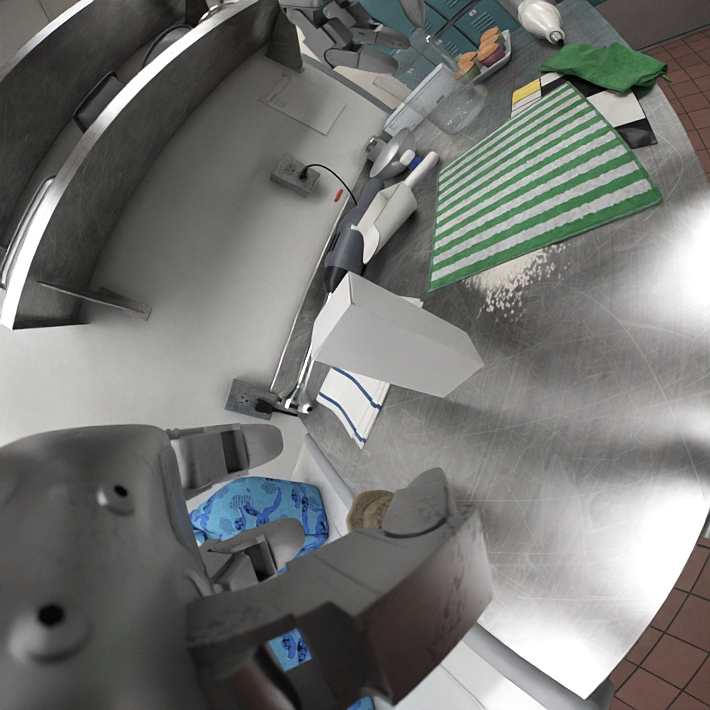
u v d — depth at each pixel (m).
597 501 0.101
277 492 0.367
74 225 0.269
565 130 0.203
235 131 0.539
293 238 0.642
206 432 0.089
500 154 0.288
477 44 0.997
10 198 0.206
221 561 0.066
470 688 0.083
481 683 0.082
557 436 0.141
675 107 0.537
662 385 0.096
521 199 0.236
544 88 0.247
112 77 0.195
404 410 0.278
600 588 0.069
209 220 0.531
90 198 0.283
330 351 0.173
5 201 0.194
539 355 0.175
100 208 0.328
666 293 0.107
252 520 0.300
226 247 0.557
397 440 0.267
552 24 0.214
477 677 0.089
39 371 0.304
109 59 0.263
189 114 0.462
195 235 0.517
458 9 0.807
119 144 0.287
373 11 0.935
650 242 0.121
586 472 0.115
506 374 0.194
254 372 0.599
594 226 0.161
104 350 0.409
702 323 0.083
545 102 0.238
